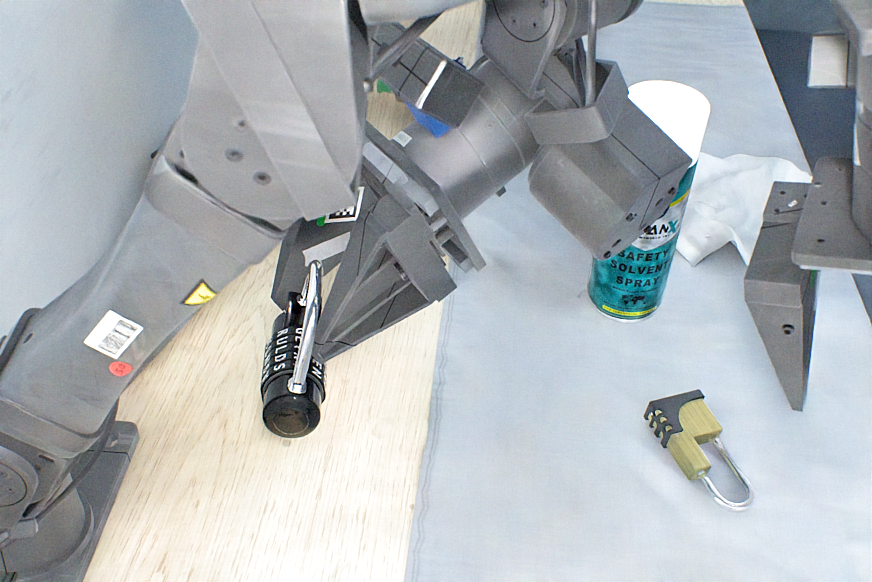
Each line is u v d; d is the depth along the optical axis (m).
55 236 0.648
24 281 0.609
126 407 0.649
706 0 1.210
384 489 0.600
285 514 0.583
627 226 0.484
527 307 0.738
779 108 0.988
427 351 0.698
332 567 0.555
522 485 0.604
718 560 0.564
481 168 0.495
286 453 0.621
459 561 0.560
